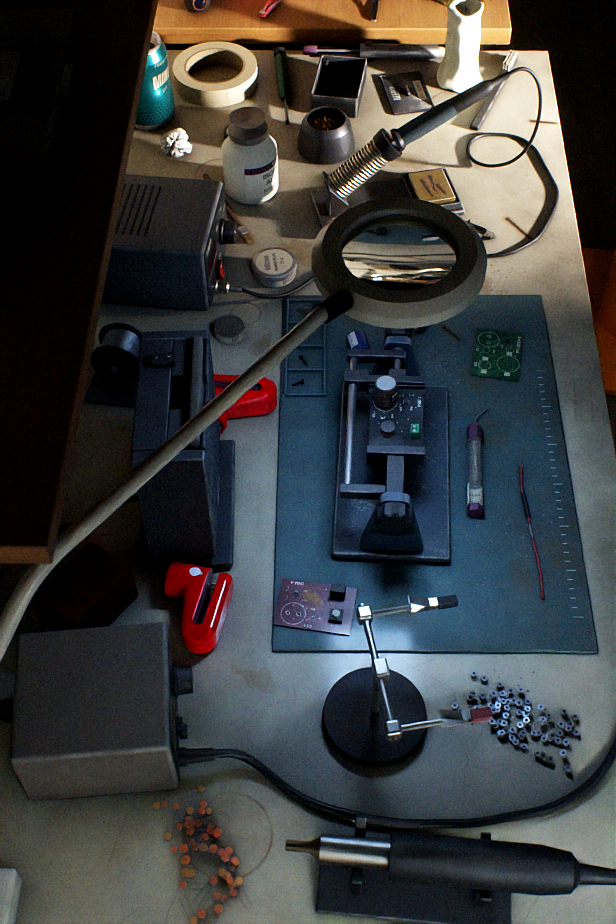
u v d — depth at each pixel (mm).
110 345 1204
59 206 808
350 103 1527
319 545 1132
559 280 1352
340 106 1533
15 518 649
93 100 882
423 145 1507
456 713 924
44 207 808
